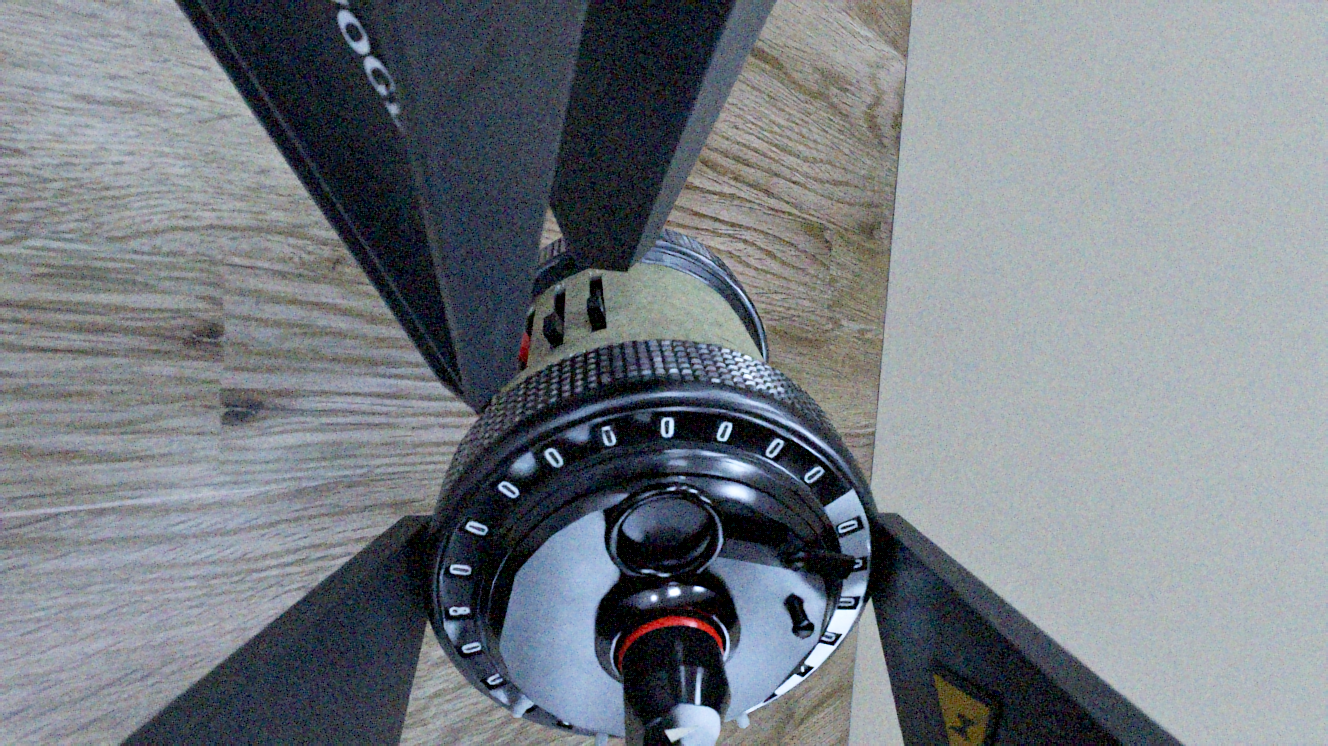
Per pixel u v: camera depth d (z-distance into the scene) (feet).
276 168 0.685
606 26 0.220
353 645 0.245
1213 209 1.296
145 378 0.621
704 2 0.194
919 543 0.295
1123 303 1.393
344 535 0.768
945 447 1.635
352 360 0.758
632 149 0.250
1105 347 1.414
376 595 0.265
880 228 1.679
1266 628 1.243
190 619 0.664
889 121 1.664
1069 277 1.459
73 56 0.566
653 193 0.259
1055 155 1.477
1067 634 1.460
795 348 1.438
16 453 0.562
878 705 1.748
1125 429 1.390
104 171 0.587
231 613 0.691
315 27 0.167
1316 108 1.200
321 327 0.730
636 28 0.213
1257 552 1.252
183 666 0.664
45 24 0.552
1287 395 1.225
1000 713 0.211
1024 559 1.517
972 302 1.594
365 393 0.772
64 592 0.593
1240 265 1.269
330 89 0.183
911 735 0.284
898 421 1.714
